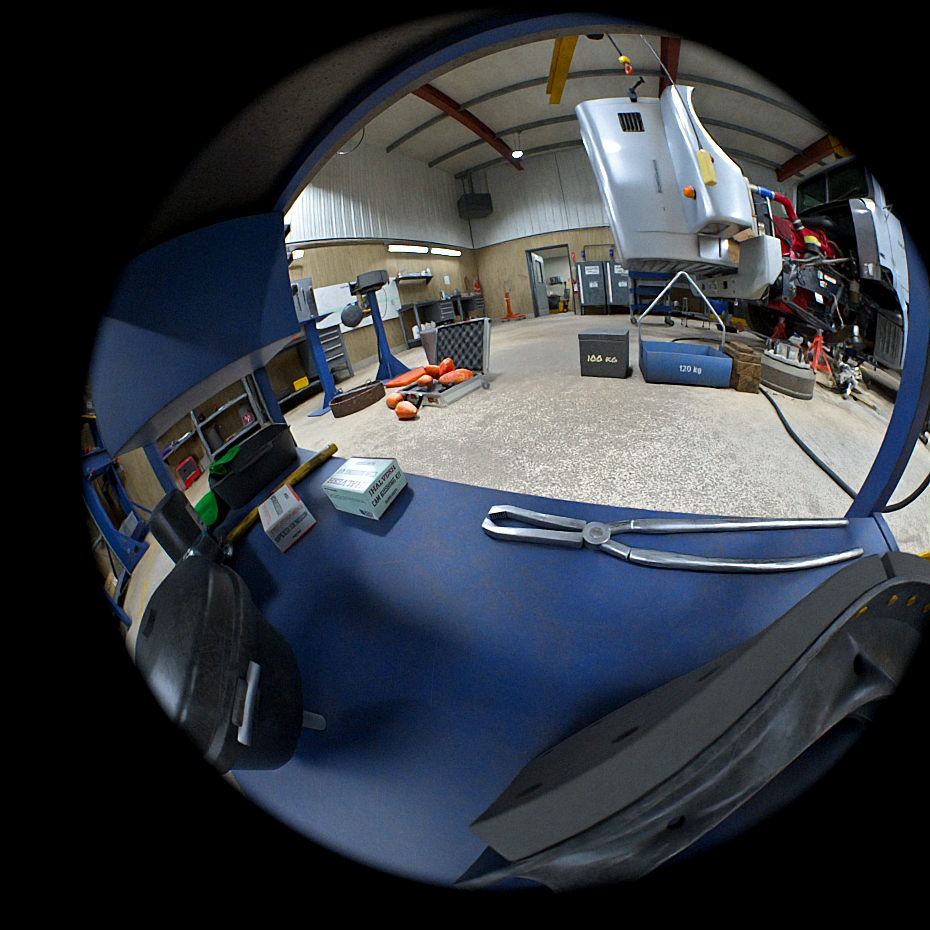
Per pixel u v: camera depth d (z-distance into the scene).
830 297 0.871
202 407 1.344
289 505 0.267
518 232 5.695
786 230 0.833
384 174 2.700
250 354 0.298
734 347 0.953
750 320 2.325
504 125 2.434
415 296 4.763
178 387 0.139
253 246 0.196
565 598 0.192
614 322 3.896
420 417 1.134
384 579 0.222
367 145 1.870
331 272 2.780
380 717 0.100
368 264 3.410
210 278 0.135
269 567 0.221
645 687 0.113
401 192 3.334
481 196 4.689
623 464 0.635
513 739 0.095
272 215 0.194
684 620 0.148
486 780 0.065
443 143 2.760
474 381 1.319
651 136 0.713
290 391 2.678
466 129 2.392
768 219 0.839
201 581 0.052
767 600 0.129
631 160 0.973
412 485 0.361
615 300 5.437
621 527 0.236
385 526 0.291
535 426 0.883
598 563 0.216
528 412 0.993
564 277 9.586
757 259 0.902
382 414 1.290
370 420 1.245
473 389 1.326
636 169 1.025
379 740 0.081
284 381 2.552
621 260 1.900
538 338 2.801
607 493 0.556
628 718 0.061
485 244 6.177
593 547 0.228
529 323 5.178
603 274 5.174
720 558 0.176
